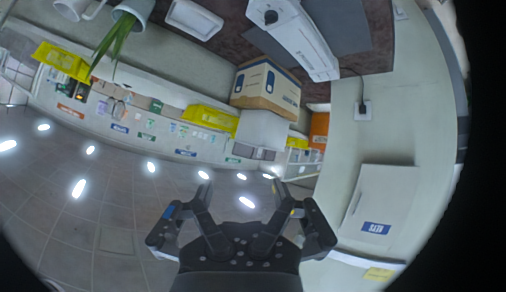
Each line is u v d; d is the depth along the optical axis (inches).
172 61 22.58
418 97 6.50
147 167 165.42
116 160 142.13
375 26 7.84
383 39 8.30
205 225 3.09
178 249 2.43
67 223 25.45
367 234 5.34
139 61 19.76
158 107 212.93
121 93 197.24
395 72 11.04
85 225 33.48
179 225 3.81
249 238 2.64
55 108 131.31
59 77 13.74
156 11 17.68
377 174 9.03
